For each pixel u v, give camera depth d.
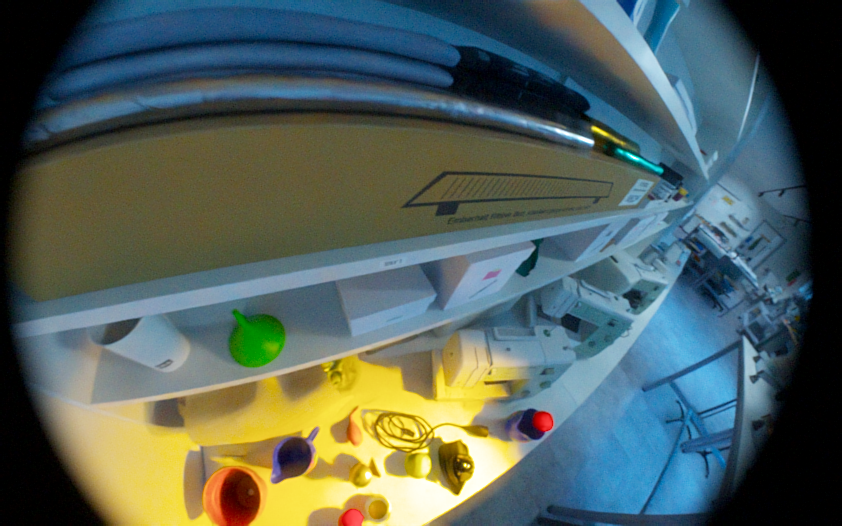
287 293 0.402
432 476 0.524
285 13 0.117
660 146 0.933
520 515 0.891
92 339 0.155
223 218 0.137
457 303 0.448
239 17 0.104
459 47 0.212
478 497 0.957
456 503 0.479
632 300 1.035
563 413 0.698
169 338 0.242
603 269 0.906
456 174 0.196
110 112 0.072
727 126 0.734
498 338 0.559
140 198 0.100
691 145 0.374
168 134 0.090
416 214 0.214
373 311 0.340
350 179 0.159
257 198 0.139
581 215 0.390
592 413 1.364
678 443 0.937
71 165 0.065
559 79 0.437
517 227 0.300
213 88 0.095
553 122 0.222
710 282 3.582
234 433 0.316
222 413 0.323
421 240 0.239
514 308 1.016
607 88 0.336
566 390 0.765
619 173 0.335
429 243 0.238
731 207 4.465
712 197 4.987
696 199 1.564
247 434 0.330
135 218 0.105
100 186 0.082
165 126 0.096
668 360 1.813
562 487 1.002
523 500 0.951
